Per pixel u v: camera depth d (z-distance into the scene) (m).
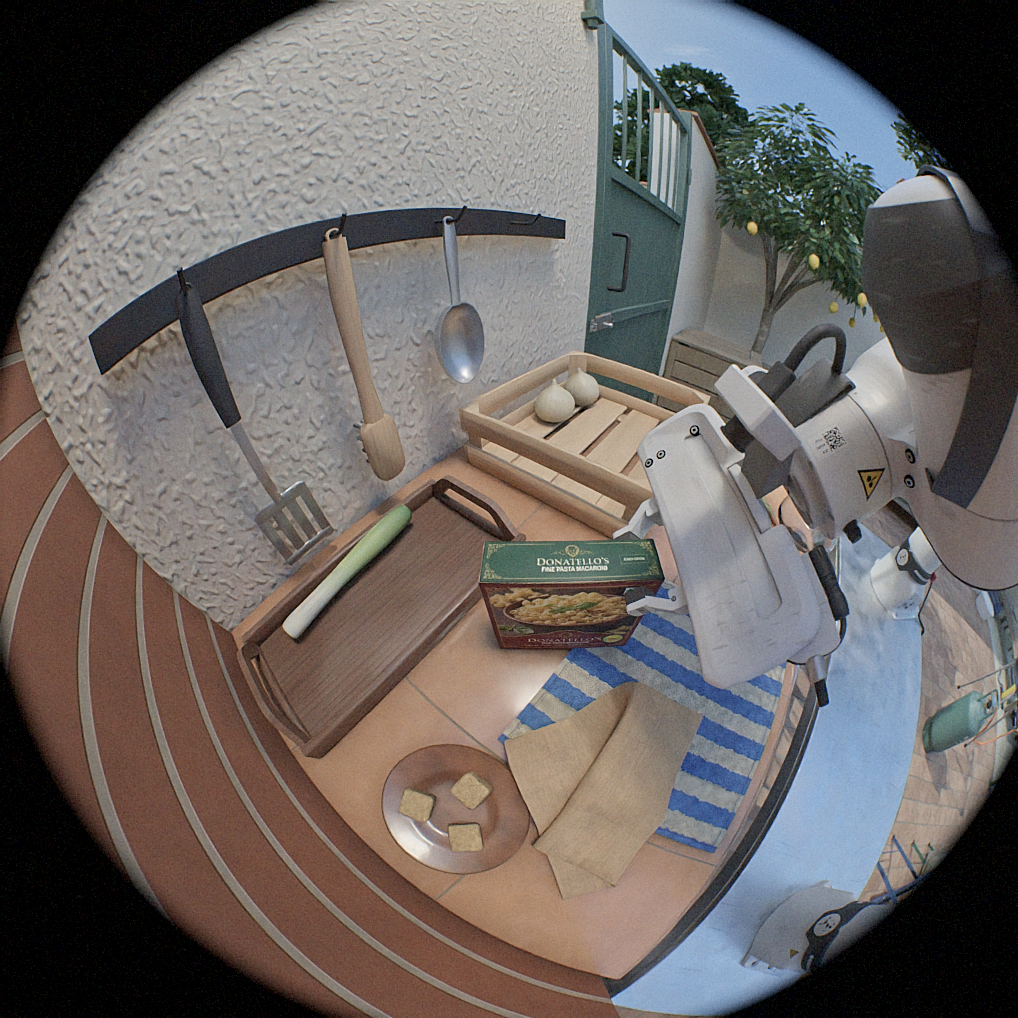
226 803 0.068
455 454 0.517
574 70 0.163
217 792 0.069
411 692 0.261
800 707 0.821
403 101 0.118
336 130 0.107
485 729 0.240
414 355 0.378
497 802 0.183
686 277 1.270
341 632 0.292
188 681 0.127
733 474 0.162
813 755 0.229
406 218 0.227
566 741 0.205
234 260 0.124
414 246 0.281
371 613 0.312
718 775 0.187
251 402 0.227
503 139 0.240
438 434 0.491
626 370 0.569
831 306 0.979
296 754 0.193
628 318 0.898
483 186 0.284
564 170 0.353
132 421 0.115
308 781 0.174
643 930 0.076
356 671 0.264
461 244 0.328
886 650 0.302
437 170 0.224
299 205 0.148
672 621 0.309
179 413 0.160
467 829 0.153
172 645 0.134
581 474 0.363
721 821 0.150
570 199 0.413
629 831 0.151
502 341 0.503
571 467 0.367
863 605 0.386
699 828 0.151
